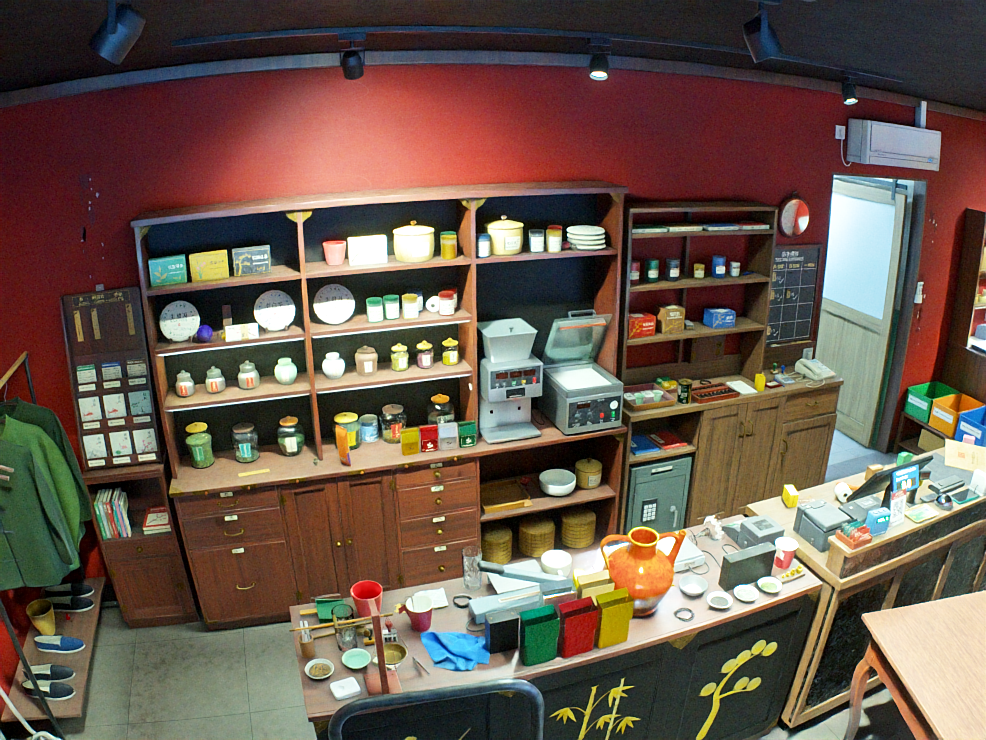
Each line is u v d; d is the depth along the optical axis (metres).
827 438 4.368
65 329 2.975
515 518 4.184
